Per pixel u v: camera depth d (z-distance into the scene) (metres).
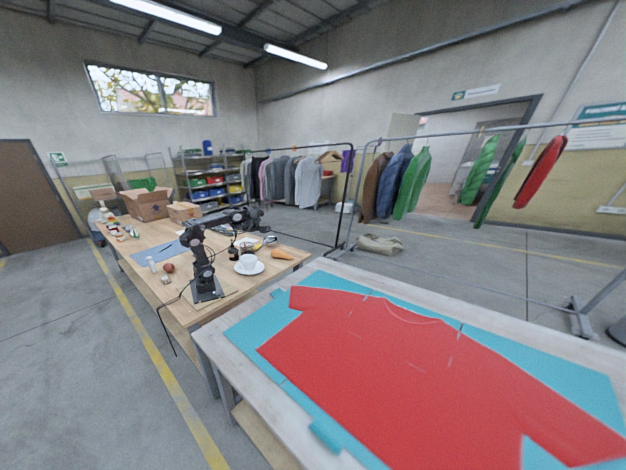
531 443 0.385
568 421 0.407
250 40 3.390
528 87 2.408
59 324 1.738
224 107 4.681
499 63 2.484
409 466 0.366
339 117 3.956
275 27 3.341
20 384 1.270
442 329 0.627
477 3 2.434
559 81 2.261
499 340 0.583
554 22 2.157
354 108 3.724
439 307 0.722
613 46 2.000
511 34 2.356
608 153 2.220
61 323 1.748
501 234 2.725
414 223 3.319
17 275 2.622
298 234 3.235
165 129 4.071
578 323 1.287
